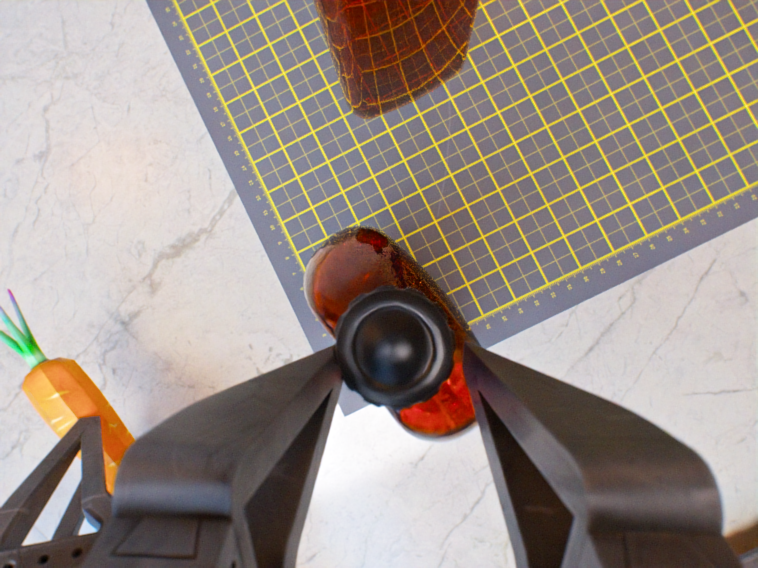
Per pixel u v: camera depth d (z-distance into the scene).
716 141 0.314
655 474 0.066
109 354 0.343
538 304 0.319
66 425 0.255
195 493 0.069
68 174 0.351
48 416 0.253
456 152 0.327
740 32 0.316
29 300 0.349
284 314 0.334
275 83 0.339
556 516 0.098
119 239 0.346
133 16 0.352
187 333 0.339
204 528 0.068
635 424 0.079
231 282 0.338
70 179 0.350
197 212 0.342
